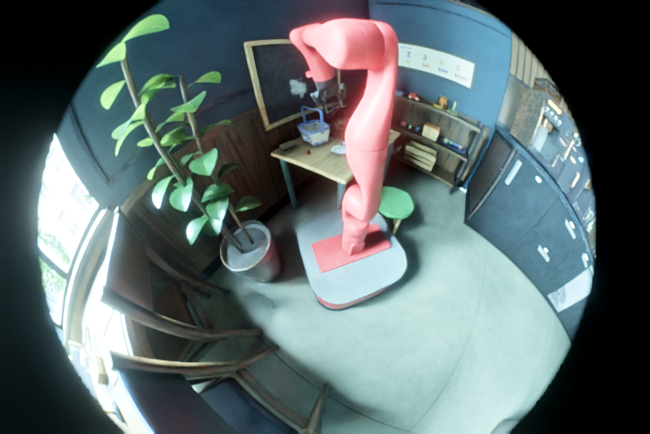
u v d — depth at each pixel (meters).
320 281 0.646
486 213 0.781
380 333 0.725
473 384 0.329
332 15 0.390
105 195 0.231
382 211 0.842
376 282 0.620
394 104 1.240
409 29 0.429
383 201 0.872
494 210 0.706
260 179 0.977
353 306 0.820
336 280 0.643
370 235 0.741
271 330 0.782
